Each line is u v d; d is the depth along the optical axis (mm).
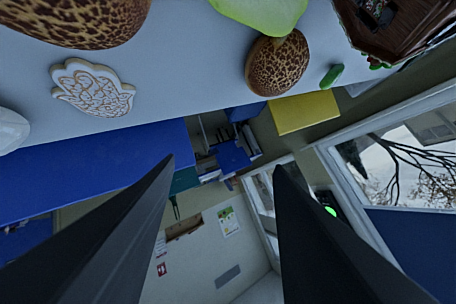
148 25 135
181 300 2505
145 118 260
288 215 75
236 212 3334
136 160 338
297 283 64
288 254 73
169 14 133
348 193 1205
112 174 315
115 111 205
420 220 843
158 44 154
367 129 970
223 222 3174
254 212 3167
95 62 146
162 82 201
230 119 1415
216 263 2848
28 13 63
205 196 3293
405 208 883
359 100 922
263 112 1880
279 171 89
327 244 51
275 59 178
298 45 176
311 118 553
